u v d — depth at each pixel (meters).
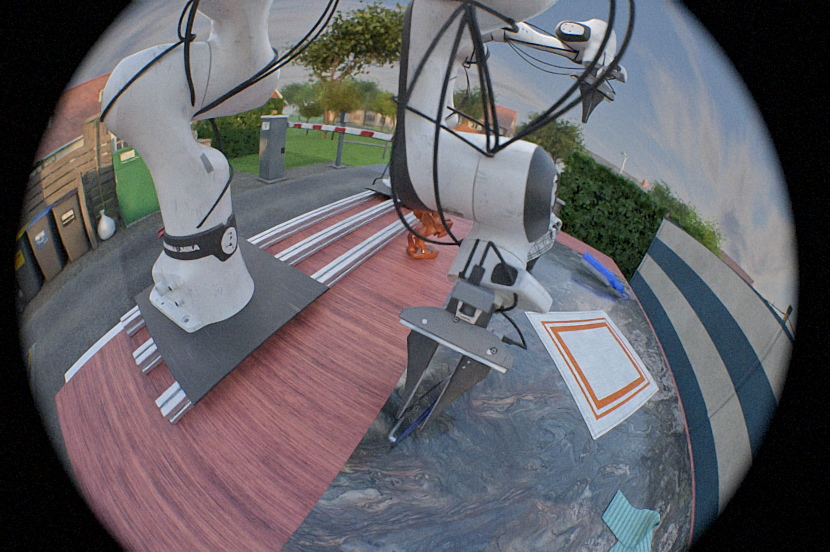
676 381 0.621
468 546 0.151
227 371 0.241
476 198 0.207
